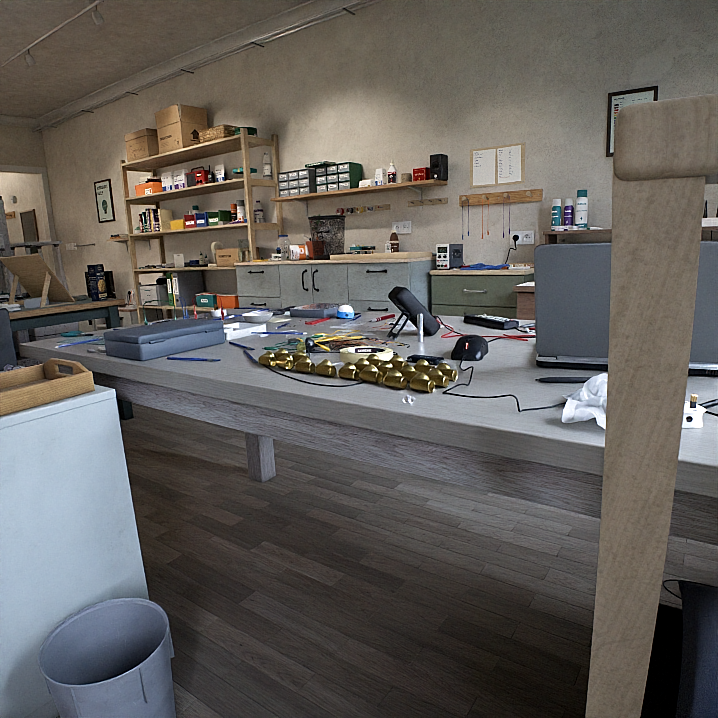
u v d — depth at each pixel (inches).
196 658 49.59
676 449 9.56
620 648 12.15
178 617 55.50
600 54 107.47
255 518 76.26
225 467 94.77
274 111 161.81
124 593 47.08
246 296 156.60
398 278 121.51
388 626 53.22
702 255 28.48
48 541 40.92
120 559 46.47
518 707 42.70
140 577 48.37
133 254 197.74
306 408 33.52
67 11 137.78
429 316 51.31
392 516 75.38
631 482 10.35
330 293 134.14
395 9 131.81
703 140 7.27
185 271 203.39
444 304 124.68
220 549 68.45
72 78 192.06
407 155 138.76
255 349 49.24
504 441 25.95
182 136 169.05
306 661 48.91
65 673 39.36
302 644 51.14
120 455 45.62
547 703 42.89
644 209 8.19
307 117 155.01
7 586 38.50
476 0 119.72
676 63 99.95
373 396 32.44
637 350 9.20
